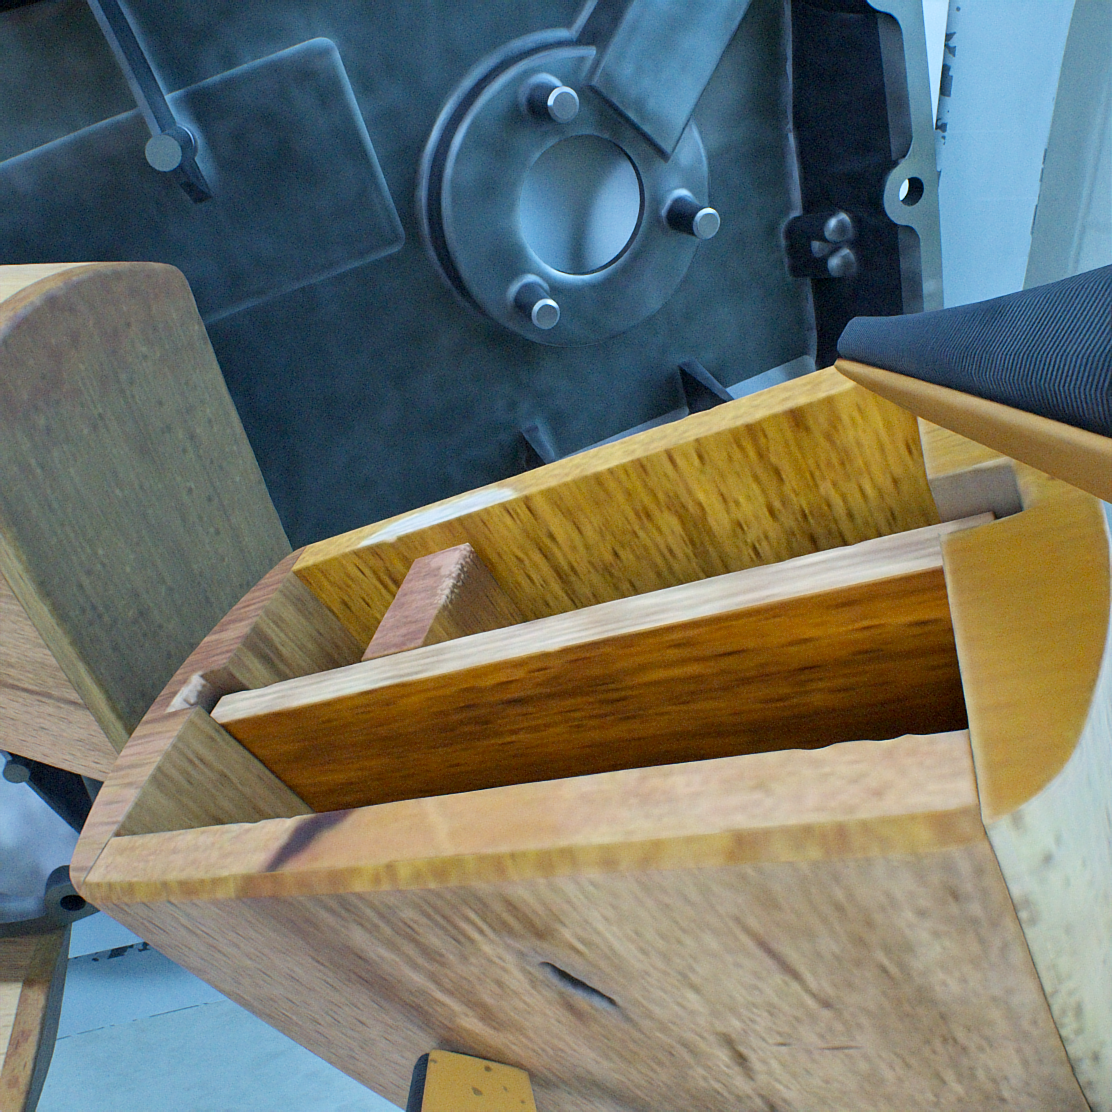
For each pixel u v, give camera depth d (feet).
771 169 0.848
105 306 0.474
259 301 0.756
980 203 0.946
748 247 0.881
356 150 0.707
